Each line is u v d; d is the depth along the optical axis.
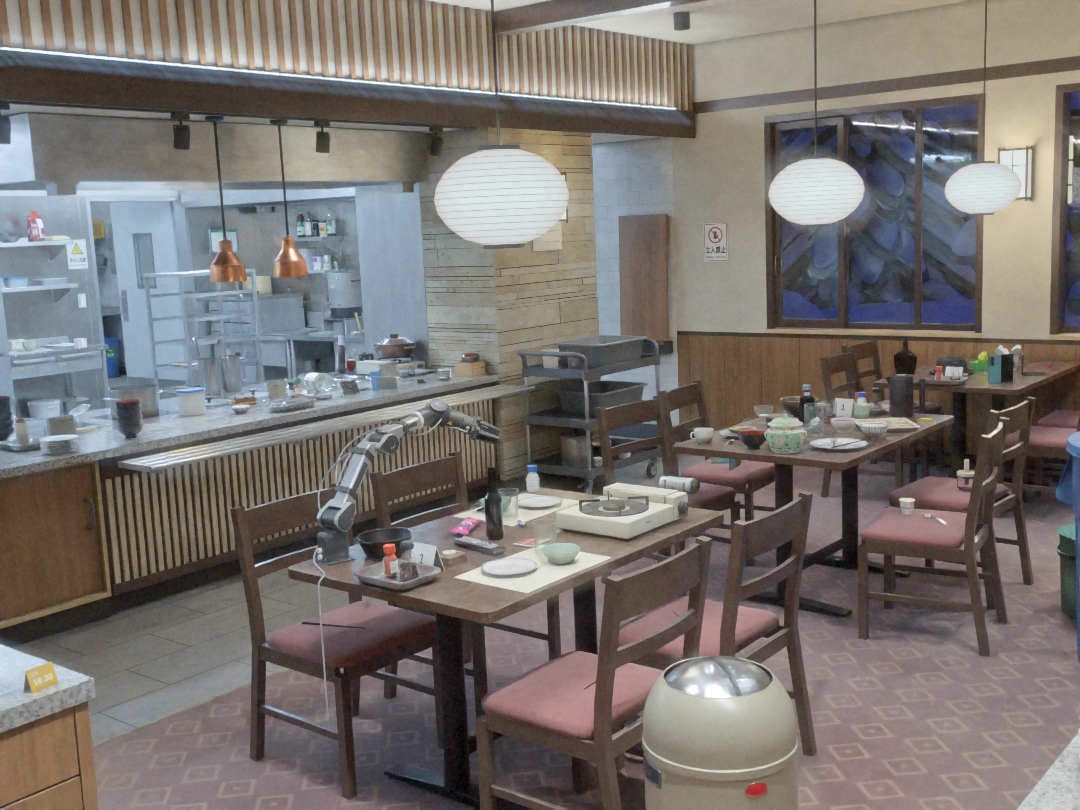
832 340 8.130
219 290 9.225
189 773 3.806
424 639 3.790
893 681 4.286
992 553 4.815
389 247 7.791
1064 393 7.236
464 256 7.390
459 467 4.521
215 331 11.265
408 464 6.834
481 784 3.212
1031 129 7.140
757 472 5.787
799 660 3.710
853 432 5.214
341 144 6.791
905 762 3.661
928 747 3.756
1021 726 3.881
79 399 9.909
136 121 5.778
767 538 3.407
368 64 6.118
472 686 4.407
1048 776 1.754
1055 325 7.213
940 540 4.509
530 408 7.602
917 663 4.445
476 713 4.047
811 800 3.449
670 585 3.011
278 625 5.199
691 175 8.637
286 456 6.132
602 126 7.687
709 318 8.714
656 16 7.231
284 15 5.688
